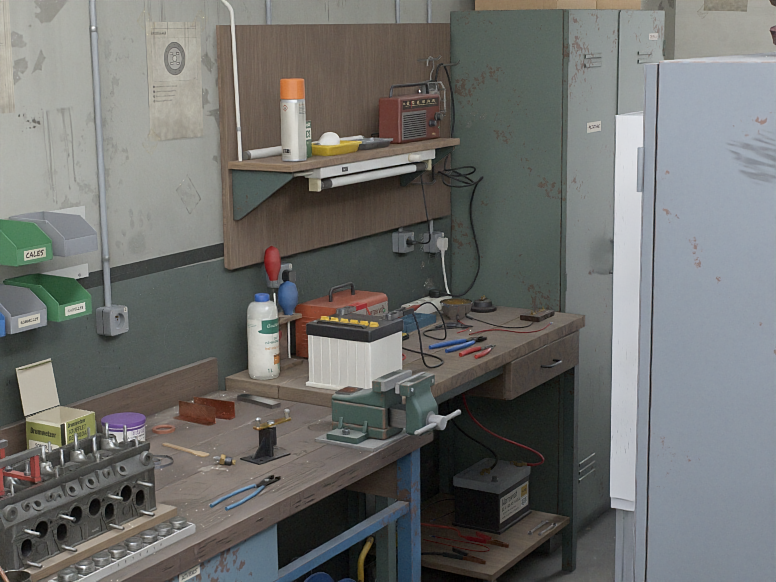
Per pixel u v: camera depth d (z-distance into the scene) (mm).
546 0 4579
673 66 1790
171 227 3563
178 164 3565
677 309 1843
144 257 3483
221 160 3710
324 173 3712
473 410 4929
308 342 3680
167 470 3069
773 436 1803
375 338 3589
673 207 1822
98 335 3363
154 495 2760
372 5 4293
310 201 4025
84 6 3225
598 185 4825
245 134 3731
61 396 3272
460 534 4498
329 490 3023
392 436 3274
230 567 2783
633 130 3083
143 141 3442
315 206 4050
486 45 4660
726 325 1811
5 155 3057
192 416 3470
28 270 3146
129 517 2705
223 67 3629
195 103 3598
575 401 4602
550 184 4622
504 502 4538
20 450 3140
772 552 1831
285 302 3878
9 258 2888
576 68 4576
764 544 1835
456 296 4646
